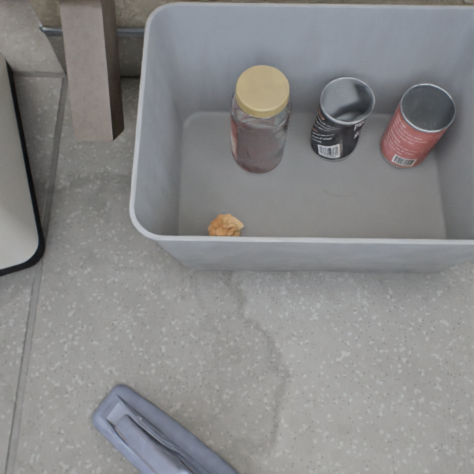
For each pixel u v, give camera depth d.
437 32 0.680
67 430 0.680
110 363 0.708
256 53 0.718
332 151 0.784
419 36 0.687
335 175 0.798
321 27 0.675
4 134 0.711
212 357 0.711
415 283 0.745
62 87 0.854
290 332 0.722
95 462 0.667
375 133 0.822
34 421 0.683
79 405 0.690
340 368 0.706
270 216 0.776
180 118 0.804
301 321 0.727
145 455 0.576
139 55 0.809
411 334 0.721
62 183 0.795
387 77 0.757
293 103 0.811
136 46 0.789
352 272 0.750
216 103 0.814
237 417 0.685
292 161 0.806
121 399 0.670
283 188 0.791
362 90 0.732
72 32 0.624
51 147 0.816
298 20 0.666
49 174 0.802
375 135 0.821
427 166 0.804
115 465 0.666
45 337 0.719
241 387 0.698
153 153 0.642
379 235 0.766
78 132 0.672
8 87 0.803
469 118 0.714
